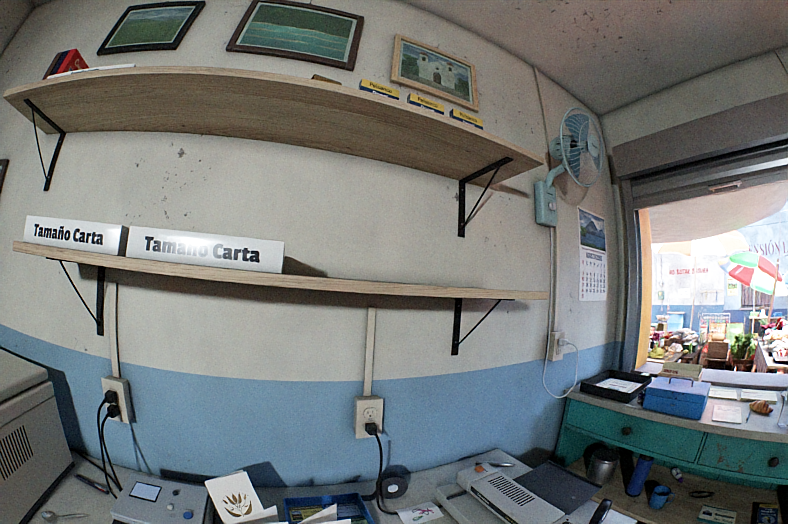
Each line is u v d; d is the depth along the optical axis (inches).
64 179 15.53
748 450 9.47
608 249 49.51
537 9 30.77
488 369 34.33
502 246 36.51
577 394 38.13
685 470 24.15
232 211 24.05
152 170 20.65
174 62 21.04
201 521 11.95
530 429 37.46
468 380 32.99
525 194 39.21
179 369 20.69
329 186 28.01
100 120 15.72
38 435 7.05
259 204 25.13
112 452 15.36
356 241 28.76
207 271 14.42
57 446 9.13
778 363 28.20
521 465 29.09
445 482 26.80
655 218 94.65
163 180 21.17
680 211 81.95
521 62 43.75
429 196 32.49
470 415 32.89
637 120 45.17
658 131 36.81
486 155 26.85
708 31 16.75
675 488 21.50
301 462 24.35
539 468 25.79
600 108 51.89
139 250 13.15
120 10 15.98
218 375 22.26
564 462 39.61
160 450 18.25
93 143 17.20
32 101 7.78
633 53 31.96
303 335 25.96
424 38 34.72
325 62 27.89
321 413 25.87
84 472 10.82
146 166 20.35
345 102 19.64
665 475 26.18
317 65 28.07
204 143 23.01
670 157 35.14
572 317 42.47
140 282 19.79
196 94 16.49
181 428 19.82
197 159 22.70
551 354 38.23
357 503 22.21
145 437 17.78
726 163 25.34
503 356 35.49
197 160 22.70
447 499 21.65
